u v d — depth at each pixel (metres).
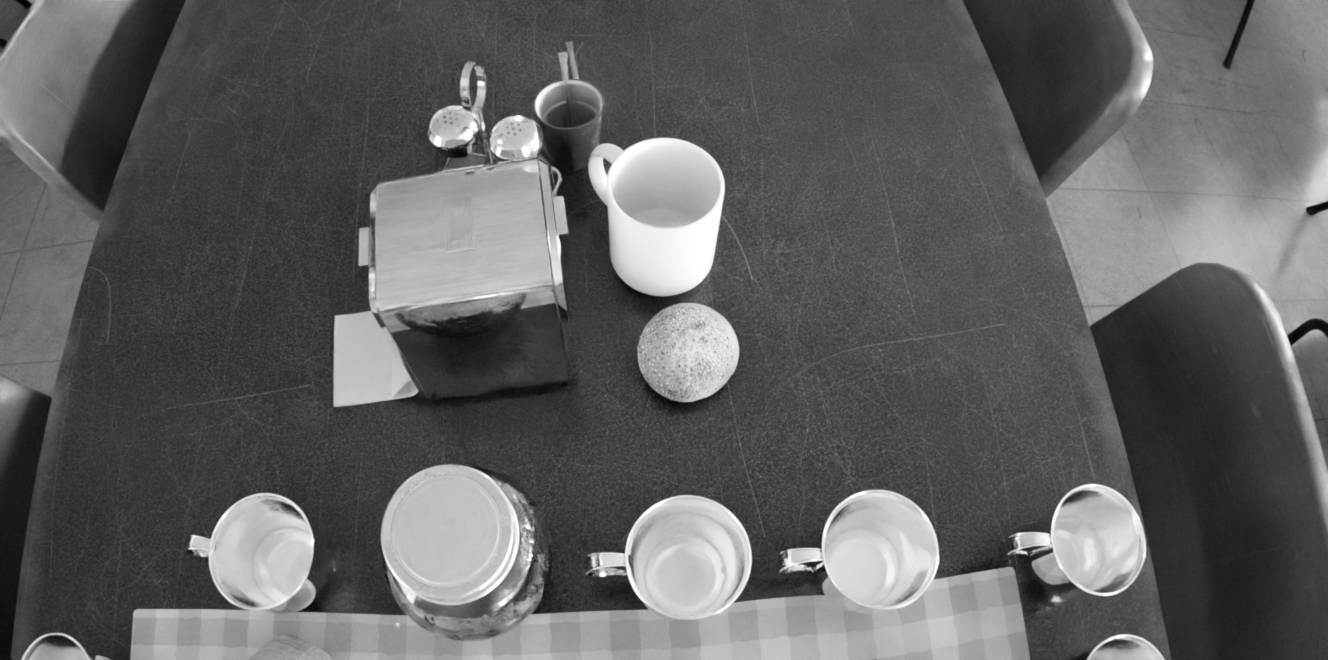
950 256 0.631
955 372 0.586
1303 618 0.451
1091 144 0.693
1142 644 0.436
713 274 0.619
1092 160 1.646
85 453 0.543
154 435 0.552
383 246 0.455
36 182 1.594
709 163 0.552
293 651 0.467
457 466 0.424
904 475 0.550
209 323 0.595
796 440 0.561
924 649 0.496
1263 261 1.544
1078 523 0.520
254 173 0.662
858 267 0.624
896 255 0.630
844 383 0.580
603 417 0.566
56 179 0.701
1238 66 1.849
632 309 0.604
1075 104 0.718
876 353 0.592
